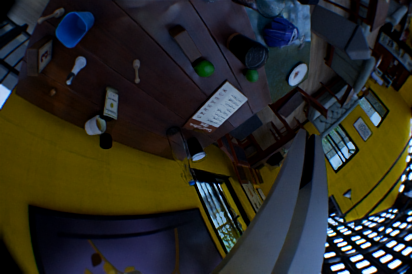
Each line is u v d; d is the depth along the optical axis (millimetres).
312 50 1657
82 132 489
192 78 483
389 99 2505
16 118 165
